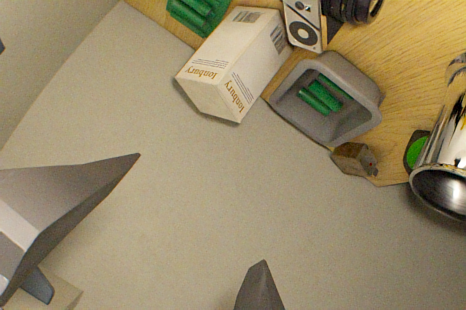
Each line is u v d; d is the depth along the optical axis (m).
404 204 0.738
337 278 0.675
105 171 0.112
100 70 0.491
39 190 0.081
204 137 0.569
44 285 0.307
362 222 0.697
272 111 0.617
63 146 0.473
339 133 0.507
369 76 0.424
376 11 0.290
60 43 0.412
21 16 0.287
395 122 0.482
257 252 0.611
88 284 0.495
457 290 0.806
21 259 0.071
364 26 0.355
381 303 0.717
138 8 0.482
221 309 0.585
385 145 0.544
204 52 0.380
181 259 0.557
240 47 0.369
